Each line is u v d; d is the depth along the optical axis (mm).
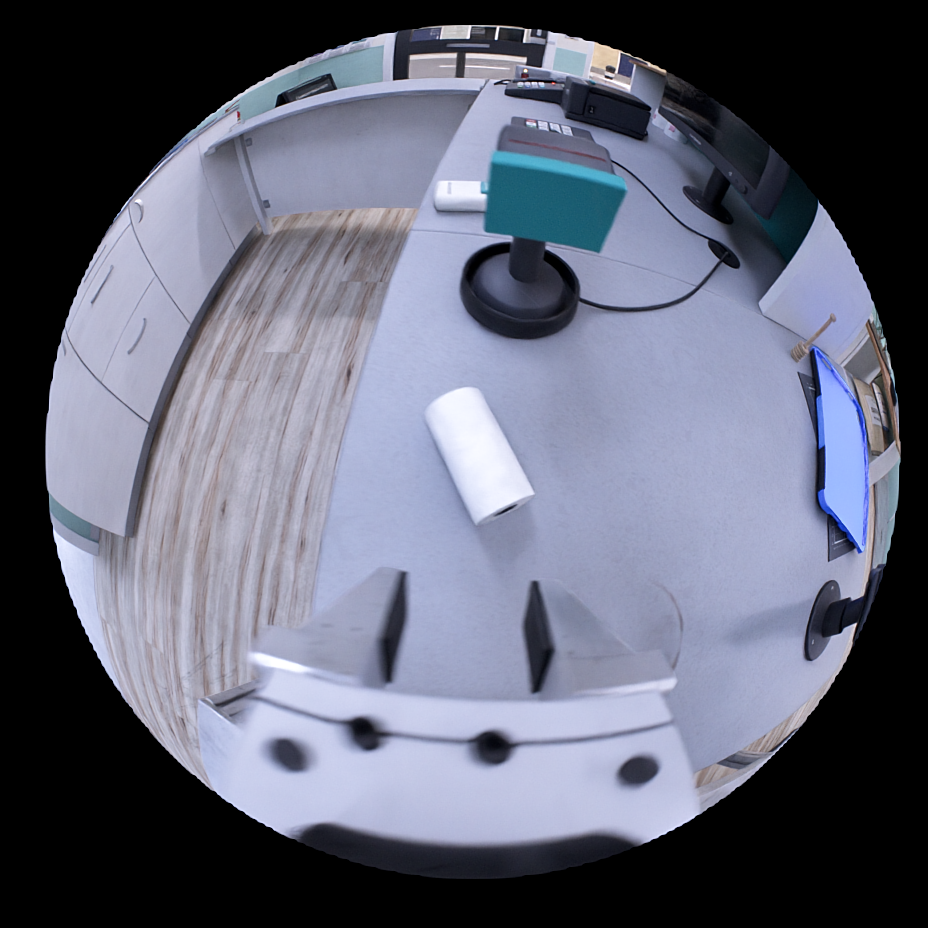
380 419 275
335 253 1311
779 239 433
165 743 515
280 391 1090
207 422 1041
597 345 310
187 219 795
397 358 294
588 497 264
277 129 811
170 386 1075
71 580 679
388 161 1068
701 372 310
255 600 874
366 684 57
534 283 290
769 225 451
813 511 269
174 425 1030
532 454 272
